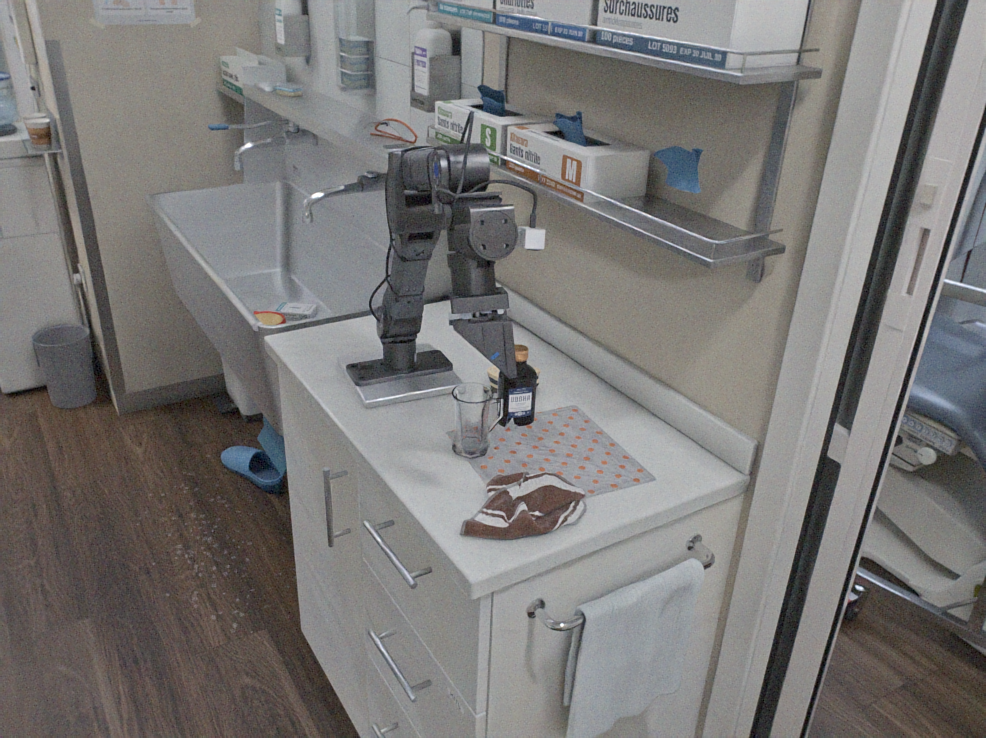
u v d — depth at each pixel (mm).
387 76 2108
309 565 1874
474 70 1758
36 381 3268
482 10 1457
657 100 1333
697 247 1147
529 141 1413
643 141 1380
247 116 2620
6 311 3111
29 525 2568
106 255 2898
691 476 1317
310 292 2666
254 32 2852
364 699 1721
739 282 1267
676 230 1211
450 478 1290
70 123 2678
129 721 1956
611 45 1193
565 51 1501
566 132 1396
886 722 2026
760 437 1299
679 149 1175
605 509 1233
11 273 3067
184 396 3258
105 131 2740
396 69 2058
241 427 3104
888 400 1173
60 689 2030
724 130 1230
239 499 2717
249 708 1998
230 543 2523
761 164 1186
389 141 1966
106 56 2656
